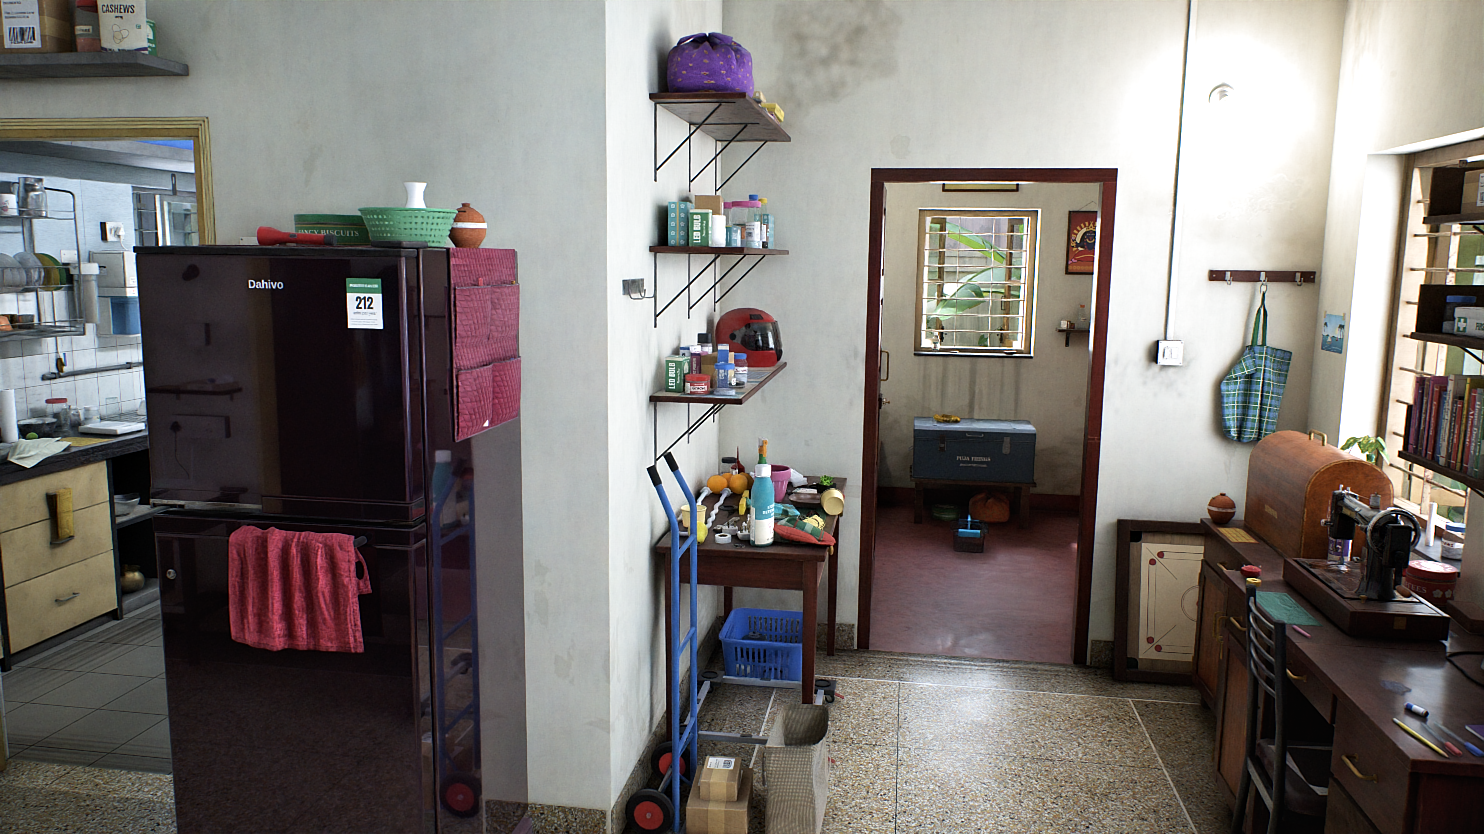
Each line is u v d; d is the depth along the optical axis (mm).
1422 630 2652
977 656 4535
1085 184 6866
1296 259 4094
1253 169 4072
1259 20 3993
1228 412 4169
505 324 2542
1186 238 4146
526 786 2885
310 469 2171
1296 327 4130
